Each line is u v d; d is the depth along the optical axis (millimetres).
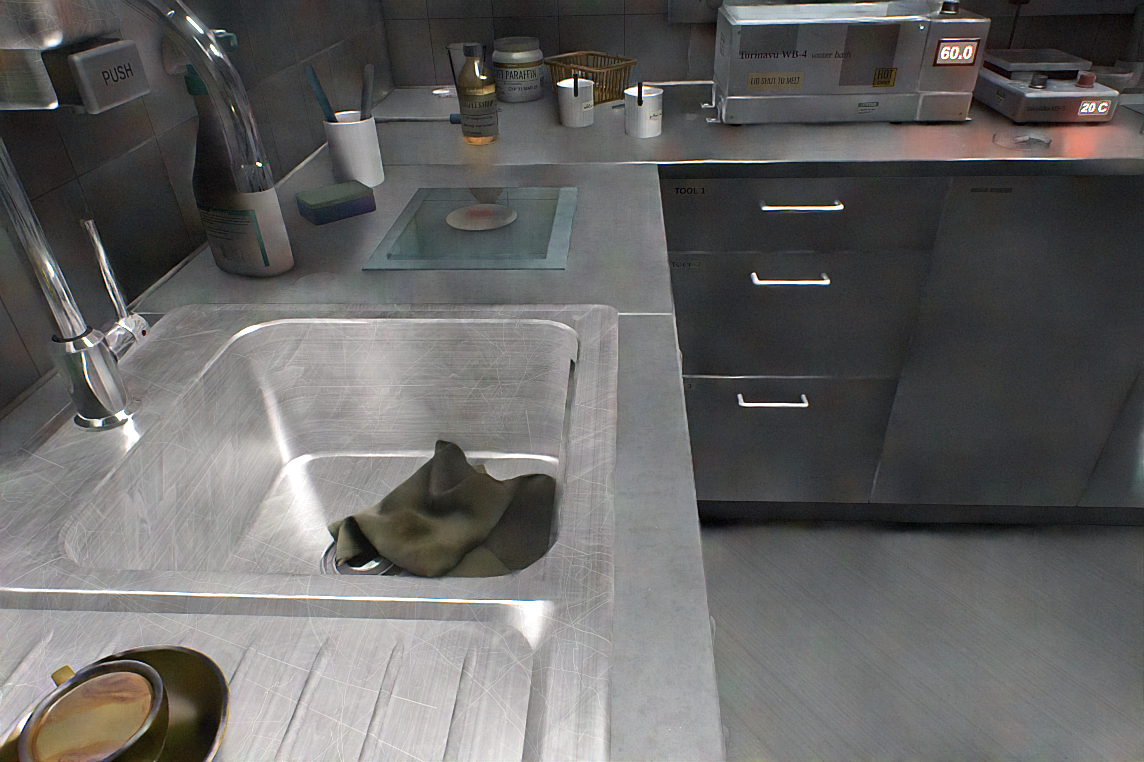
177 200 919
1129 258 1308
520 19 1684
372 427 859
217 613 474
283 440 847
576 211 1053
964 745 1308
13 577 496
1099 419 1499
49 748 359
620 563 496
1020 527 1747
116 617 474
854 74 1334
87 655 450
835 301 1385
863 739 1322
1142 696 1378
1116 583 1601
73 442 621
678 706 407
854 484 1627
